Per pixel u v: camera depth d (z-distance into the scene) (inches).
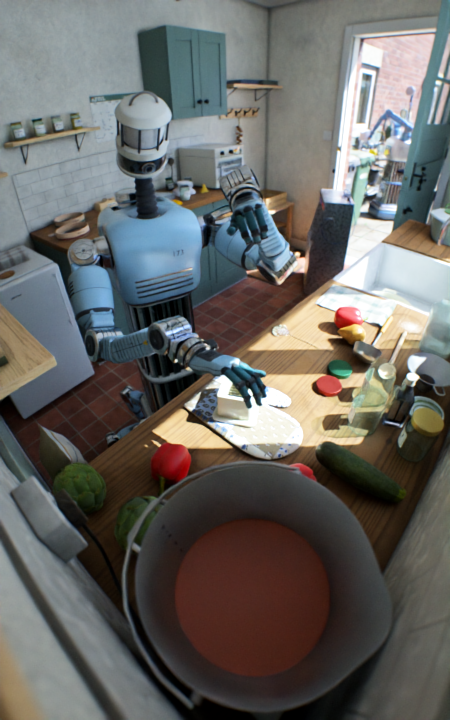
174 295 43.18
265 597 16.11
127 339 29.33
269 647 14.24
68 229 75.76
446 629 7.50
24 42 58.10
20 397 72.64
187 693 14.92
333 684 10.07
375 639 11.29
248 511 19.32
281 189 137.50
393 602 13.49
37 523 13.72
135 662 10.93
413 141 65.90
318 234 102.42
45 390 77.35
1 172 63.76
